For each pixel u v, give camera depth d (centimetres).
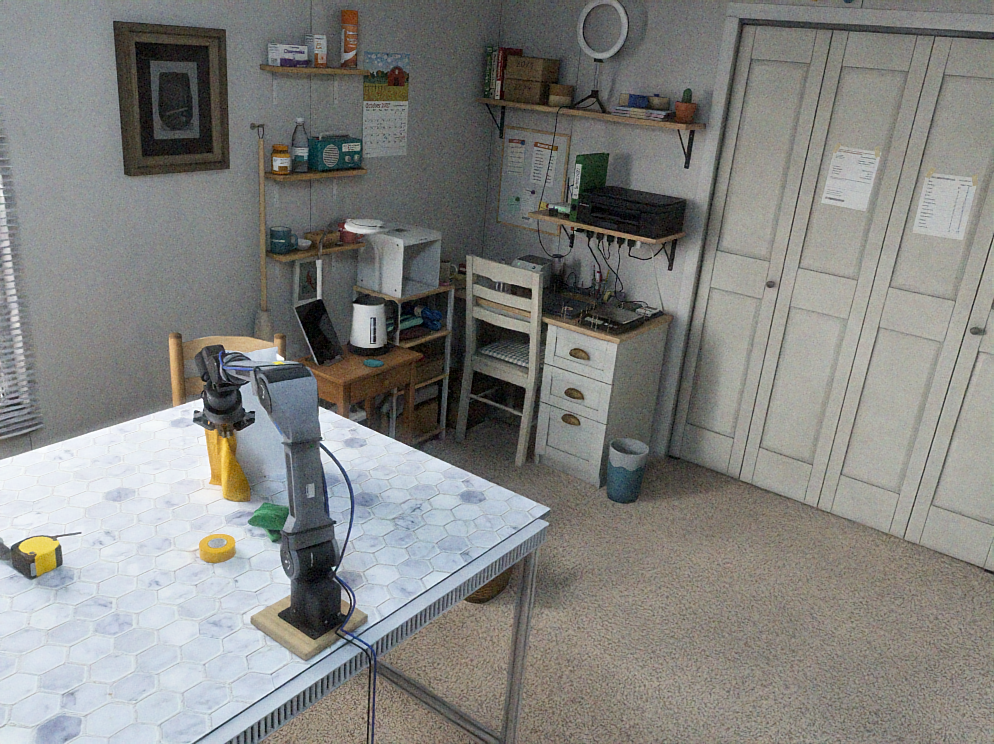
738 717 261.6
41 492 180.5
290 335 363.2
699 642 294.4
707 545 353.8
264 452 193.0
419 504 188.5
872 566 349.0
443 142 407.4
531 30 410.3
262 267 334.2
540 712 256.4
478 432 436.8
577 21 394.9
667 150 384.1
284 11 315.5
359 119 360.2
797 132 352.2
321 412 229.4
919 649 300.1
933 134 323.3
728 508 383.9
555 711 258.3
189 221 308.1
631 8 377.8
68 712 124.9
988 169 315.5
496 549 174.8
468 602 304.4
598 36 390.5
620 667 279.1
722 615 309.2
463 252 444.4
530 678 270.4
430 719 250.7
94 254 282.7
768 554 350.6
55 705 126.0
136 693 129.5
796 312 371.2
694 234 385.1
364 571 163.5
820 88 343.0
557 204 404.3
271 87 320.2
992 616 322.1
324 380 334.8
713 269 388.9
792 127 353.2
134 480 188.2
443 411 419.0
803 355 373.9
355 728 244.8
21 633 139.7
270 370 139.8
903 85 325.7
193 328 322.4
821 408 375.1
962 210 323.5
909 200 333.5
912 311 342.8
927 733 262.3
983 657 299.3
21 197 258.9
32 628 141.1
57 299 276.8
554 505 373.4
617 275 415.2
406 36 368.6
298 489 137.3
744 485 405.9
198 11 288.1
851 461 372.7
